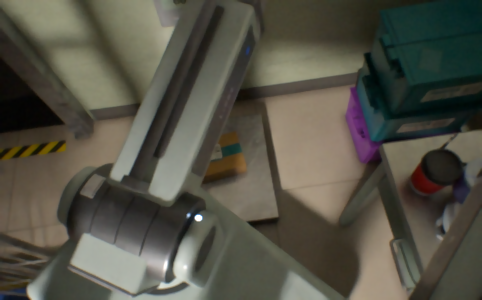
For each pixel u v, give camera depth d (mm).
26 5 1259
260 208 1635
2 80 2071
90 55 1513
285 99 1954
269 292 542
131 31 1427
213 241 473
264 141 1769
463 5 1287
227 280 550
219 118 472
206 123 435
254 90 1892
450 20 1263
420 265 878
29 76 1466
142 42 1487
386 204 1072
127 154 435
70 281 559
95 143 1889
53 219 1735
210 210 594
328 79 1899
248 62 514
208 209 595
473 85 1251
